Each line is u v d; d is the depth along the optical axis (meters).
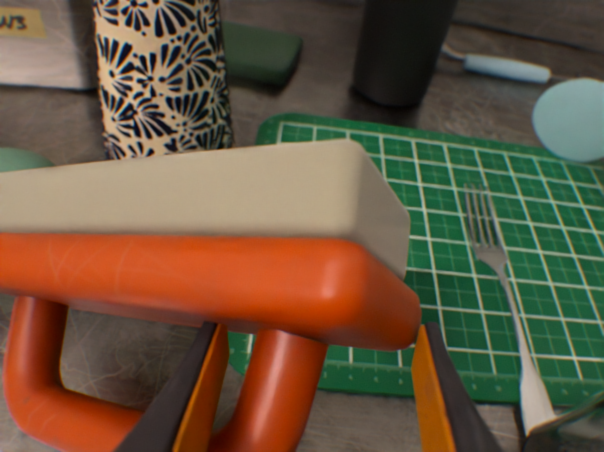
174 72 0.249
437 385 0.099
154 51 0.239
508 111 0.417
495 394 0.230
